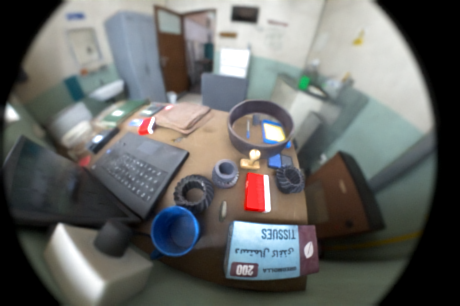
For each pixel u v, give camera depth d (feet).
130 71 3.675
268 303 0.283
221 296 0.332
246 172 1.083
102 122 1.571
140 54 3.509
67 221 0.171
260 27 4.164
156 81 5.274
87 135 1.333
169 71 6.229
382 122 1.052
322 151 3.173
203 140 1.361
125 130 1.439
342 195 1.483
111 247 0.191
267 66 5.994
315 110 3.272
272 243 0.513
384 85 0.844
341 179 1.620
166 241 0.524
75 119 1.464
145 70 4.237
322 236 1.576
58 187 0.245
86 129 1.310
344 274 0.470
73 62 1.615
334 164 1.924
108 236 0.203
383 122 1.026
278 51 5.012
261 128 1.646
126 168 0.916
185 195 0.858
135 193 0.769
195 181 0.819
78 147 1.120
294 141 4.030
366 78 1.309
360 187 1.156
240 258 0.463
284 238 0.528
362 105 1.567
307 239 0.505
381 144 1.091
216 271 0.524
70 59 1.449
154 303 0.167
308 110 3.396
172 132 1.437
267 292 0.405
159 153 1.081
